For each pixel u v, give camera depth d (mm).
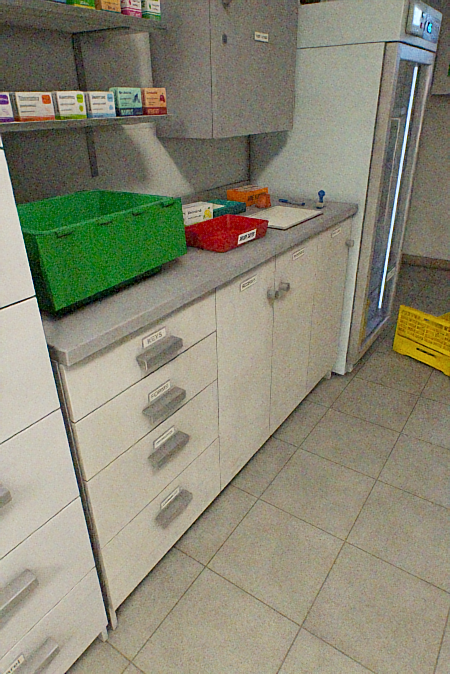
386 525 1556
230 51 1469
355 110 1846
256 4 1520
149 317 1001
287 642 1226
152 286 1119
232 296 1312
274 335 1620
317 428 2021
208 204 1643
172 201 1130
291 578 1390
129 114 1251
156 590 1363
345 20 1744
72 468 947
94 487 1019
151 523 1252
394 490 1695
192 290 1109
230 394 1452
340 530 1542
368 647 1212
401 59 1776
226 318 1315
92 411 960
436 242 3795
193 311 1169
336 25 1768
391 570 1408
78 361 863
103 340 902
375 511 1610
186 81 1505
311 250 1707
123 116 1236
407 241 3923
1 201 684
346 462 1829
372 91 1785
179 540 1517
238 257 1314
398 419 2068
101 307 1009
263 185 2209
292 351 1799
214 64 1428
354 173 1944
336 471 1786
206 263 1270
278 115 1808
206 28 1396
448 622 1266
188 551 1480
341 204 1948
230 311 1324
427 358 2463
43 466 880
